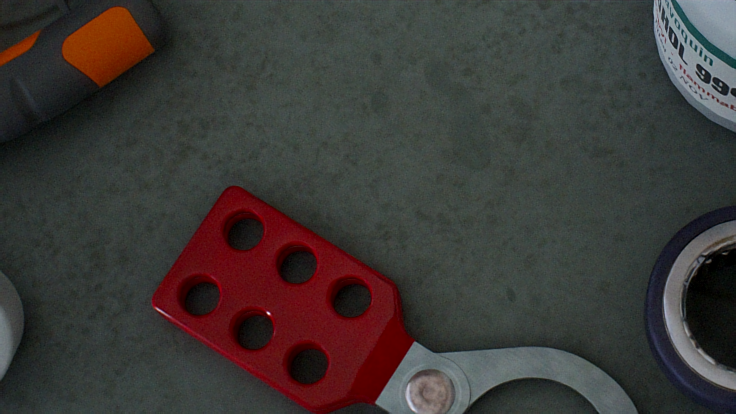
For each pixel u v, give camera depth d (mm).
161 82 495
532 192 485
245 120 492
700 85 467
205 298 477
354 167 487
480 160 488
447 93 493
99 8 477
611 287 476
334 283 469
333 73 496
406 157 488
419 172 487
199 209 484
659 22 472
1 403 468
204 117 492
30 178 487
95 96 494
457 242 481
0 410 468
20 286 478
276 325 465
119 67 480
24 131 478
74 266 480
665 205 483
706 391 438
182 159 489
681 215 482
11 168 488
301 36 499
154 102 494
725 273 477
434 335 473
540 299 476
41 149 490
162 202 485
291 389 460
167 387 469
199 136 490
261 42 499
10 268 480
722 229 450
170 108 493
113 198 485
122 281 478
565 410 467
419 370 463
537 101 492
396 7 501
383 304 466
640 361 470
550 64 496
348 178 486
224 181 487
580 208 483
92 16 477
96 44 475
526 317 474
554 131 490
